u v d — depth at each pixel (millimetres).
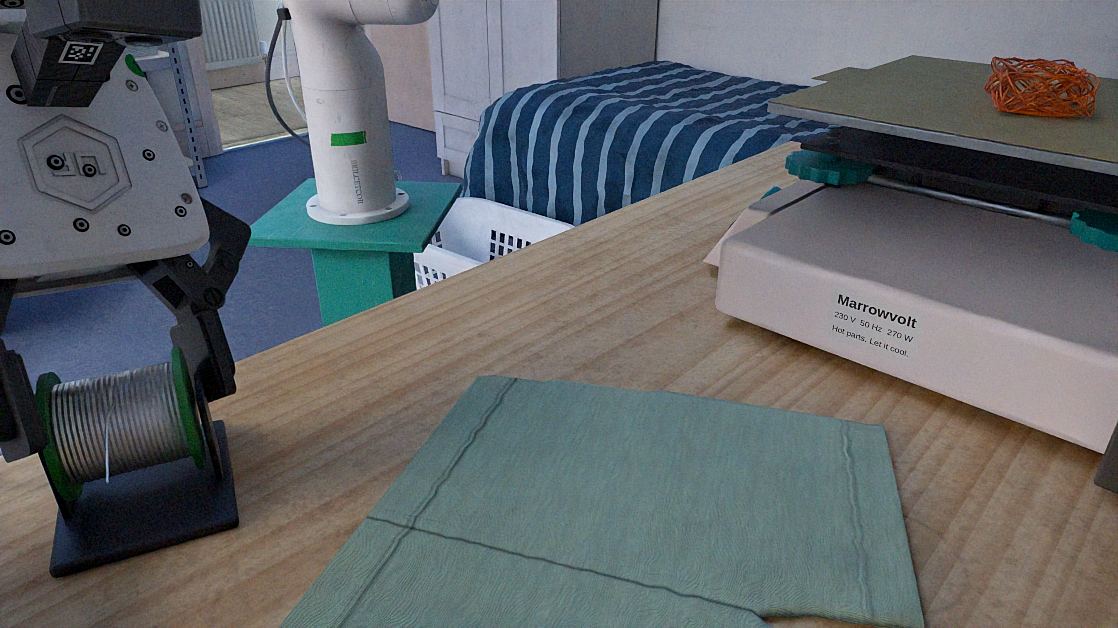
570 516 331
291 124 4124
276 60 5143
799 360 454
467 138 3145
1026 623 288
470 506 336
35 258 297
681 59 2997
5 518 336
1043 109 453
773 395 421
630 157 1996
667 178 1934
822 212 506
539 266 571
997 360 378
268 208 2986
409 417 403
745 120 1998
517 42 2775
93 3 252
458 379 435
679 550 314
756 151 1797
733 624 281
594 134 2075
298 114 4320
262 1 4971
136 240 327
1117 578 307
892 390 426
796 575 301
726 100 2257
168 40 286
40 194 304
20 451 297
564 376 438
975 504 345
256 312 2226
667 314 504
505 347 466
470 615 285
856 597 291
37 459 372
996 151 413
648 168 1962
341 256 962
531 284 544
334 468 366
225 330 2132
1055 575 308
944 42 2349
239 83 5013
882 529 324
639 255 589
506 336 478
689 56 2968
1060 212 507
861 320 420
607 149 2045
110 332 2121
